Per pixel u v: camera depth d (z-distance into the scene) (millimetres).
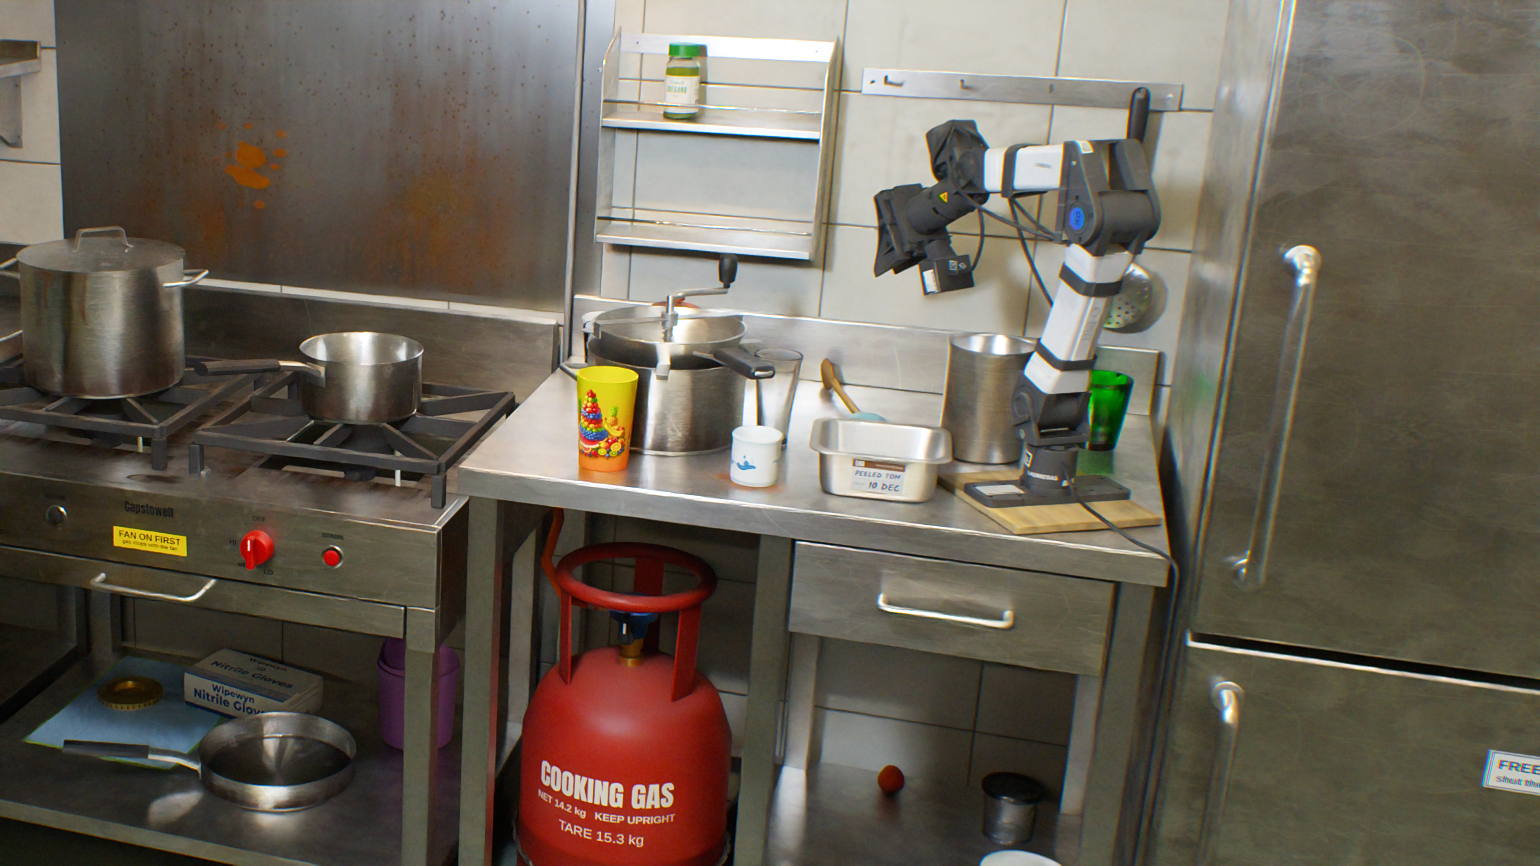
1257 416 1990
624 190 2874
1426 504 1958
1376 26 1846
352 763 2889
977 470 2427
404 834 2608
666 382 2426
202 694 3137
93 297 2696
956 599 2240
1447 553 1965
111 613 3347
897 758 2990
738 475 2351
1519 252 1860
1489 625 1971
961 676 2914
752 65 2752
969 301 2743
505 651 3180
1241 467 2011
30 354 2779
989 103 2654
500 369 2967
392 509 2510
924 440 2393
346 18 2944
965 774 2958
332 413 2645
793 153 2769
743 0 2730
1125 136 2604
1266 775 2098
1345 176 1894
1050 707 2879
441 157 2957
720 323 2569
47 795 2859
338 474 2770
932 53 2660
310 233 3074
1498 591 1958
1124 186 2144
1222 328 2081
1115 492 2284
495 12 2859
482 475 2405
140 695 3161
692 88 2723
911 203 2489
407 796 2588
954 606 2244
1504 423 1910
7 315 3157
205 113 3076
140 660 3339
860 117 2721
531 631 3062
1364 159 1884
